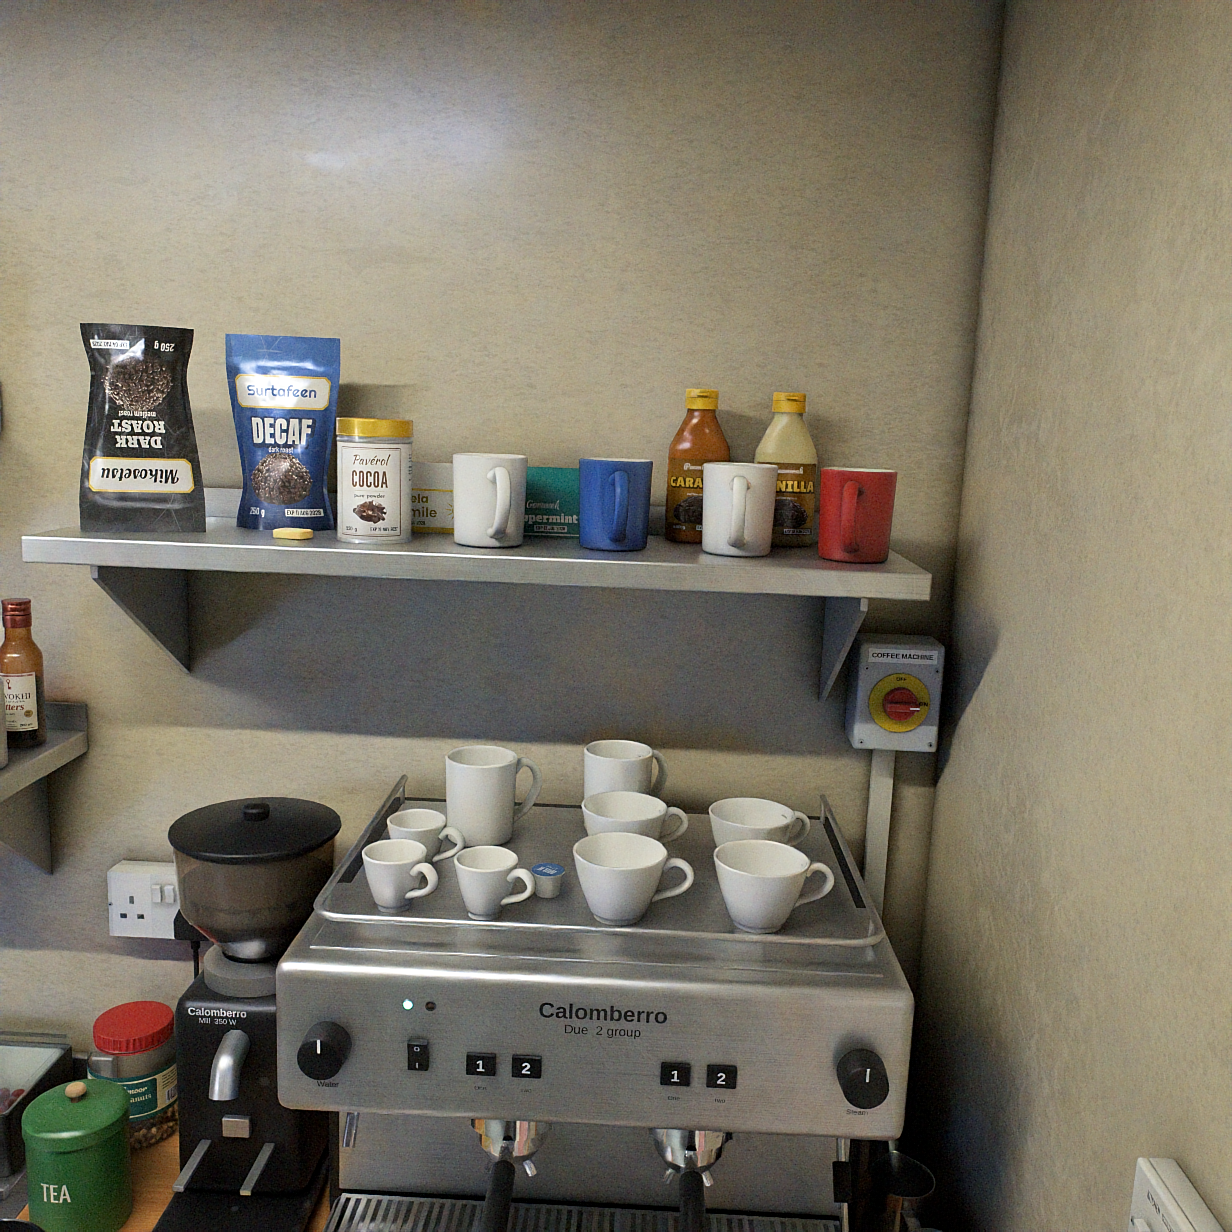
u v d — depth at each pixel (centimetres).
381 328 136.9
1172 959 79.0
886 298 134.5
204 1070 127.4
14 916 151.5
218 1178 129.6
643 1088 100.4
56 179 135.1
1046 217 111.7
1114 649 91.0
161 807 148.2
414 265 135.6
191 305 137.2
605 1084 100.4
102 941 151.7
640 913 108.8
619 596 141.6
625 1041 99.7
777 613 141.4
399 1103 101.4
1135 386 89.2
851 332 135.3
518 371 137.3
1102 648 93.4
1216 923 73.2
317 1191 133.0
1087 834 94.9
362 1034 100.3
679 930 100.9
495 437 138.7
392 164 133.7
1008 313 122.6
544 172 133.3
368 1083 101.1
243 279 136.5
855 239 133.5
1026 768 110.6
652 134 132.2
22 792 142.1
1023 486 115.2
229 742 146.4
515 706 144.4
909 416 136.8
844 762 144.4
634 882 106.2
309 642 143.8
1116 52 95.9
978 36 129.4
